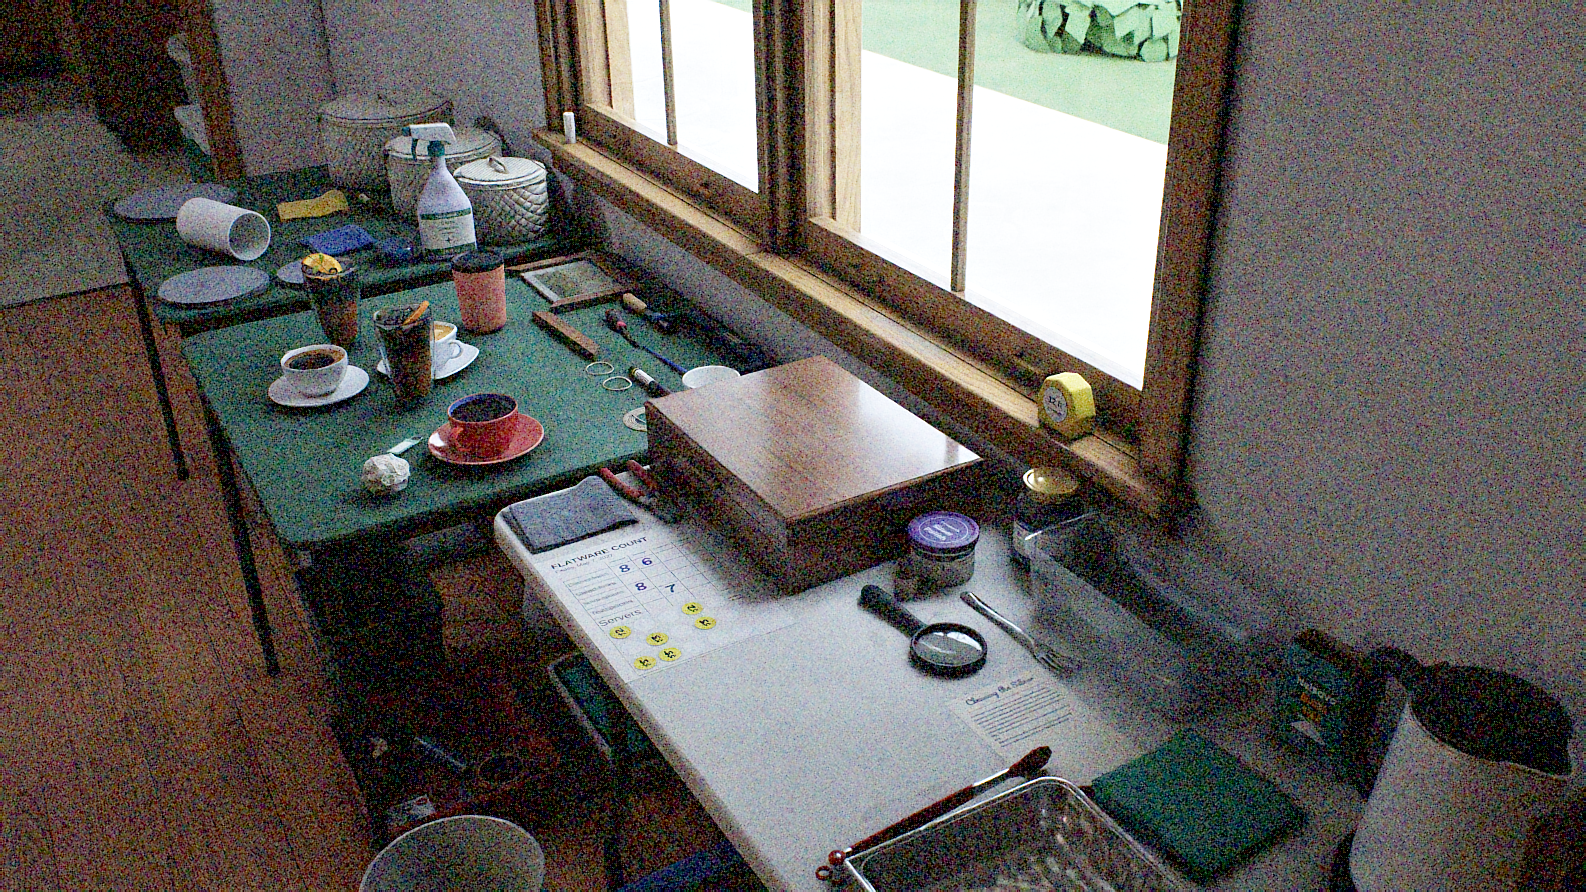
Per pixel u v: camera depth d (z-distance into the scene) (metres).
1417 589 1.343
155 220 3.034
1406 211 1.249
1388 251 1.275
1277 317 1.409
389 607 2.781
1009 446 1.842
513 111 3.240
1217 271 1.463
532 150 3.195
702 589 1.674
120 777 2.503
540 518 1.815
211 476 3.499
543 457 2.045
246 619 2.937
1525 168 1.142
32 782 2.495
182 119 5.126
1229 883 1.242
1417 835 1.118
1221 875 1.251
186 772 2.512
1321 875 1.249
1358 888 1.187
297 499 1.947
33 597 3.026
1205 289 1.480
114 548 3.200
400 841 1.958
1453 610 1.313
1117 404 1.702
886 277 2.084
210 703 2.687
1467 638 1.307
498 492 1.962
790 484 1.684
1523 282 1.168
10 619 2.953
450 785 2.465
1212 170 1.415
